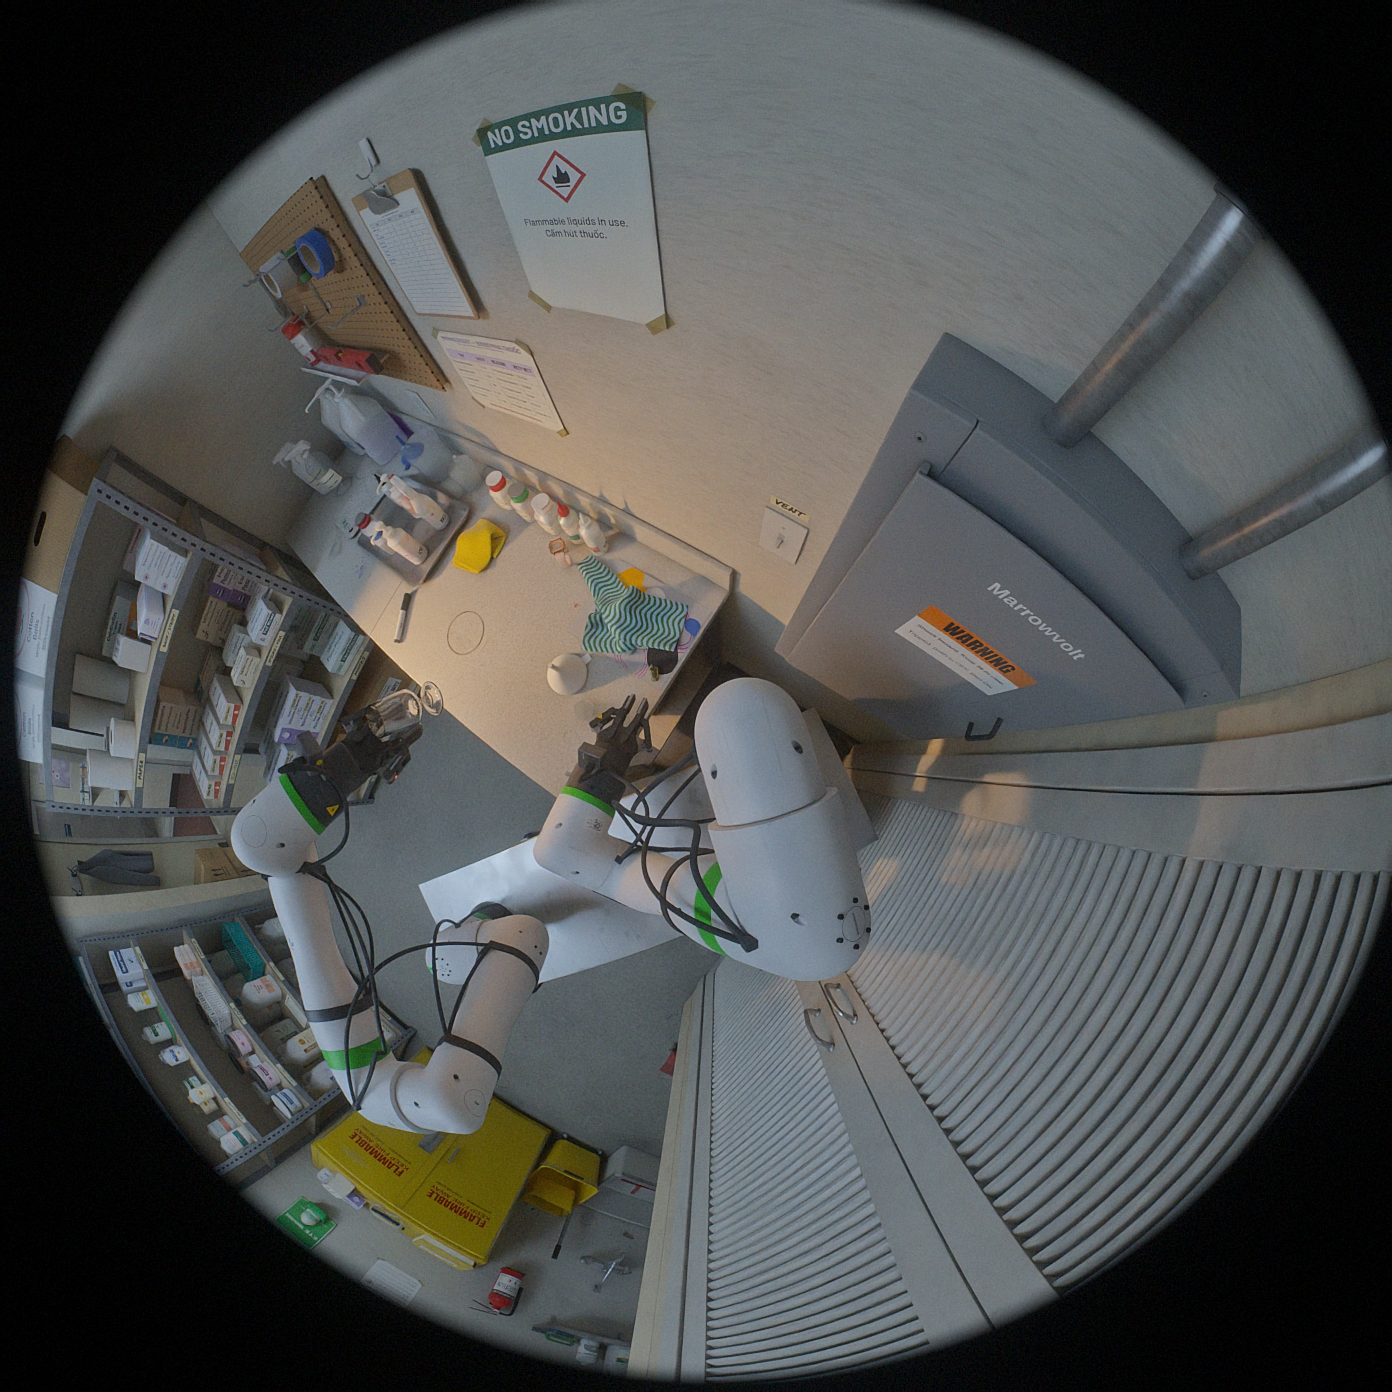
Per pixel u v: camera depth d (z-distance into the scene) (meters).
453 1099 0.286
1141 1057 0.138
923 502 0.251
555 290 0.321
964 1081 0.304
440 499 0.959
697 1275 0.190
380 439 0.911
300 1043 0.790
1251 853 0.147
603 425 0.572
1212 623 0.171
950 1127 0.261
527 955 0.629
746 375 0.355
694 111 0.097
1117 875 0.317
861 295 0.215
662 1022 1.521
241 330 0.352
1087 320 0.128
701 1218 0.350
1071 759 0.495
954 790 0.802
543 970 0.862
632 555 0.930
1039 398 0.197
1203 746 0.260
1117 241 0.065
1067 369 0.169
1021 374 0.199
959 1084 0.306
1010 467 0.195
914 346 0.234
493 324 0.415
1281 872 0.101
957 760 0.845
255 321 0.379
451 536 0.915
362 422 0.813
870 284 0.203
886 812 1.068
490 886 0.899
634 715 0.868
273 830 0.316
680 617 0.896
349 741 0.472
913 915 0.675
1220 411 0.096
